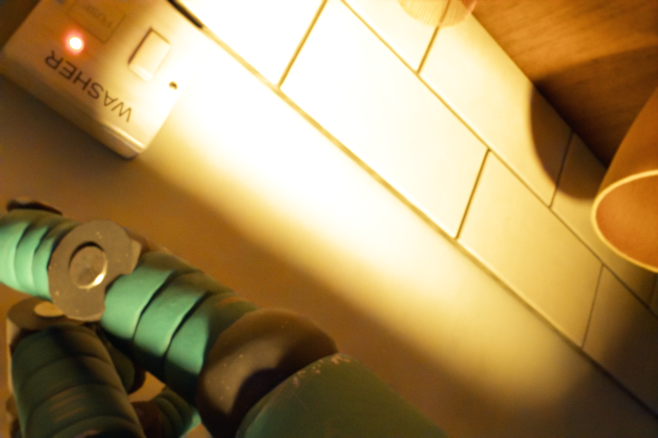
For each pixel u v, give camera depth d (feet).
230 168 1.415
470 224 1.827
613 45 1.853
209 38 1.308
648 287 2.390
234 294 0.338
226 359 0.298
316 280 1.522
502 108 1.976
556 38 1.909
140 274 0.337
